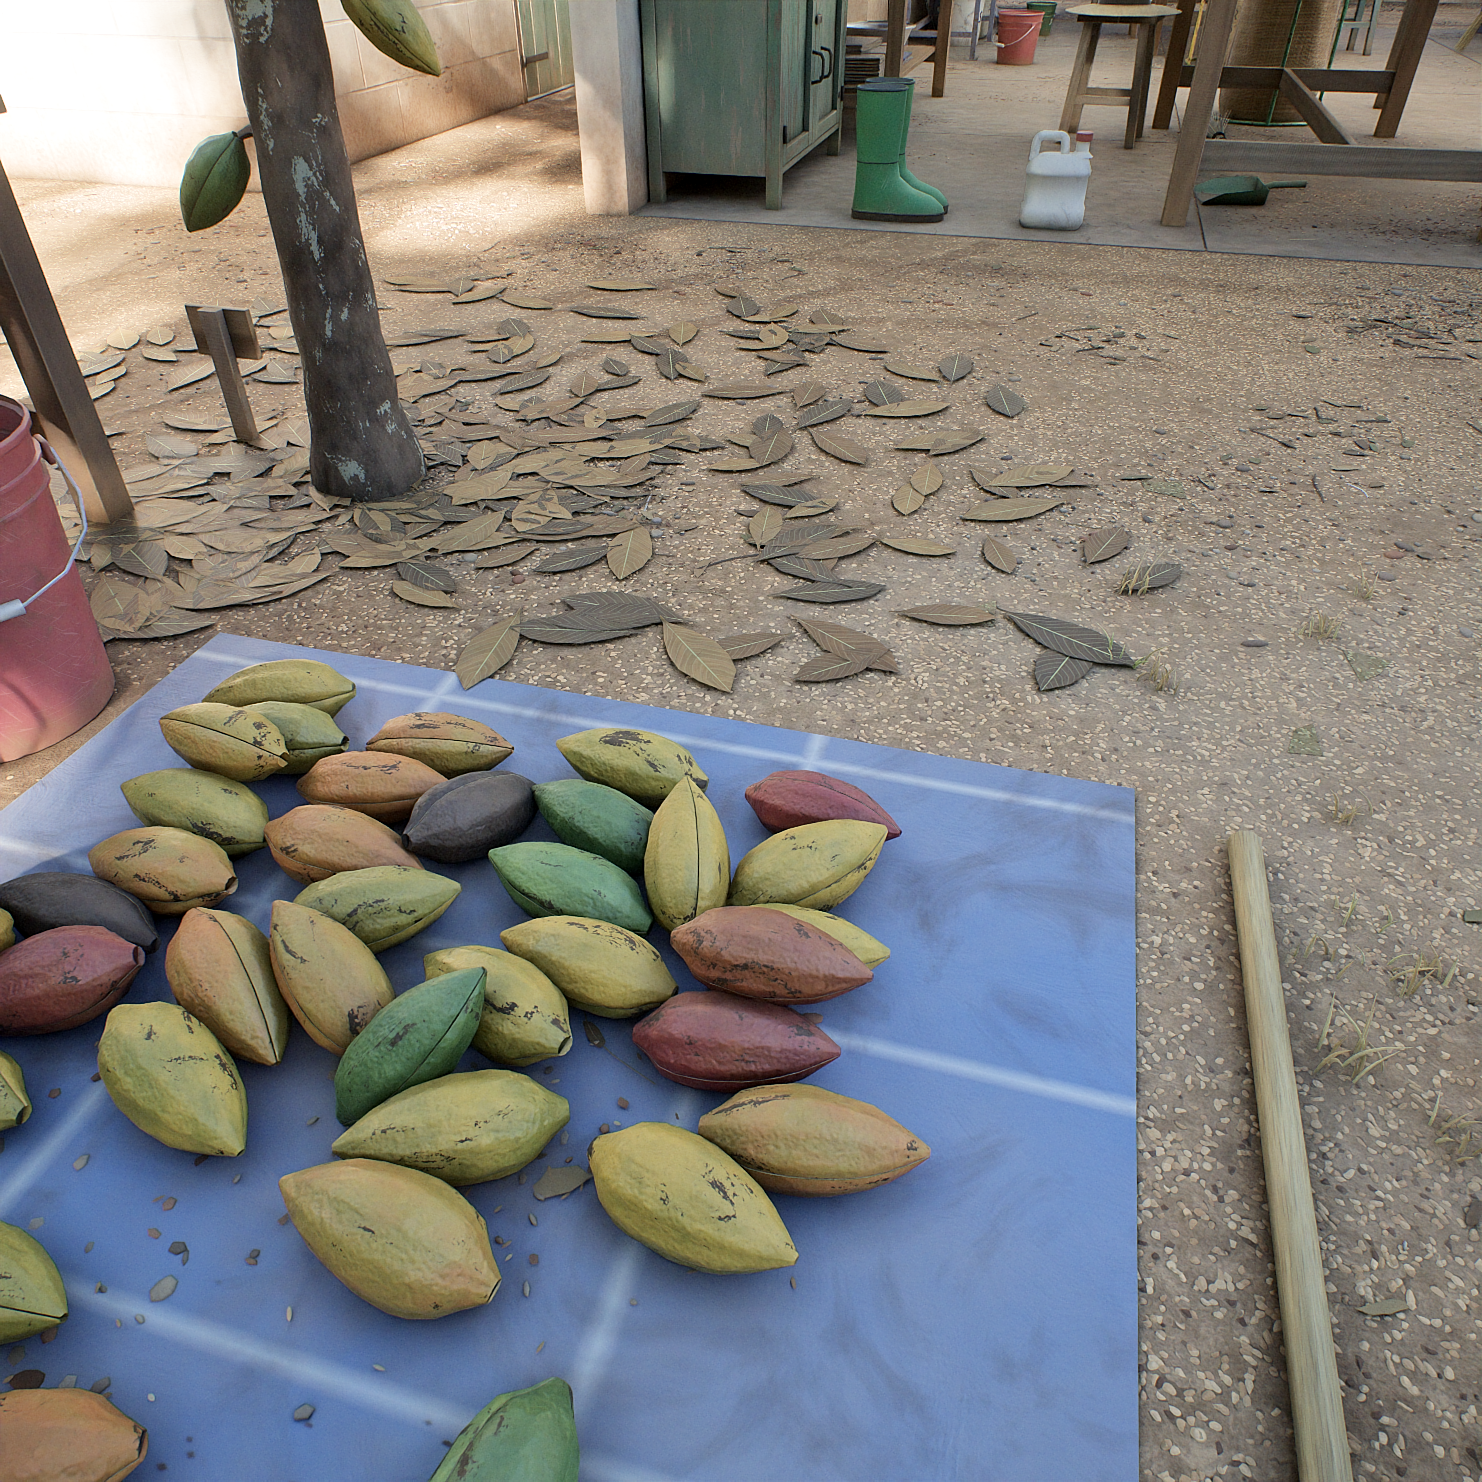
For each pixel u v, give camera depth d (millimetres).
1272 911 1107
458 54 4780
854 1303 799
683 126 3478
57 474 1950
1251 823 1212
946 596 1606
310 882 1103
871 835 1080
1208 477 1925
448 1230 767
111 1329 787
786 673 1450
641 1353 772
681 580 1648
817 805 1130
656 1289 808
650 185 3610
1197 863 1162
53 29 3678
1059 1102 931
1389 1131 911
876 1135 826
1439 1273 817
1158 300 2756
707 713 1380
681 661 1461
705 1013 905
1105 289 2835
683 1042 900
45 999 937
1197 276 2925
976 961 1054
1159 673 1445
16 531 1205
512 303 2749
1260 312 2673
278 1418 741
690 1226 770
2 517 1184
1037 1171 881
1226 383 2291
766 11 3223
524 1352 773
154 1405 748
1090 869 1150
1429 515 1803
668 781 1186
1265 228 3318
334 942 955
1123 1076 950
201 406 2223
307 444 2050
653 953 976
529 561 1698
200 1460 722
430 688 1420
